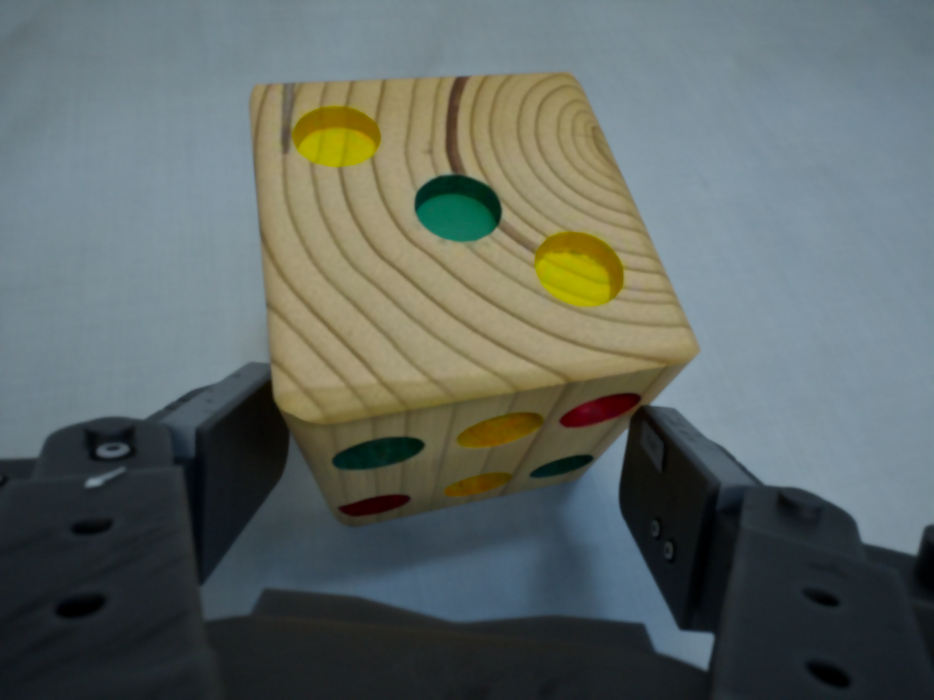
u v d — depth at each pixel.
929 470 0.171
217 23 0.223
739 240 0.205
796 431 0.171
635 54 0.249
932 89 0.268
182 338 0.159
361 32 0.232
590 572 0.144
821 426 0.173
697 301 0.190
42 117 0.189
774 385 0.178
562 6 0.259
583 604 0.140
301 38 0.225
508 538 0.145
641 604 0.142
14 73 0.197
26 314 0.156
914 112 0.257
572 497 0.153
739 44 0.264
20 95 0.192
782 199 0.218
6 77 0.195
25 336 0.153
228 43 0.218
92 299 0.161
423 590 0.137
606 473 0.157
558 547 0.146
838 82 0.260
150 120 0.195
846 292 0.200
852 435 0.173
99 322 0.158
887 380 0.185
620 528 0.150
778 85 0.253
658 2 0.271
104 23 0.214
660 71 0.246
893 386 0.184
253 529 0.138
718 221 0.208
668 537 0.090
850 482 0.166
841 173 0.230
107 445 0.064
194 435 0.076
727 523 0.076
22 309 0.157
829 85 0.258
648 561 0.098
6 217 0.170
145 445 0.067
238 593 0.131
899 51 0.279
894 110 0.256
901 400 0.182
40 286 0.161
